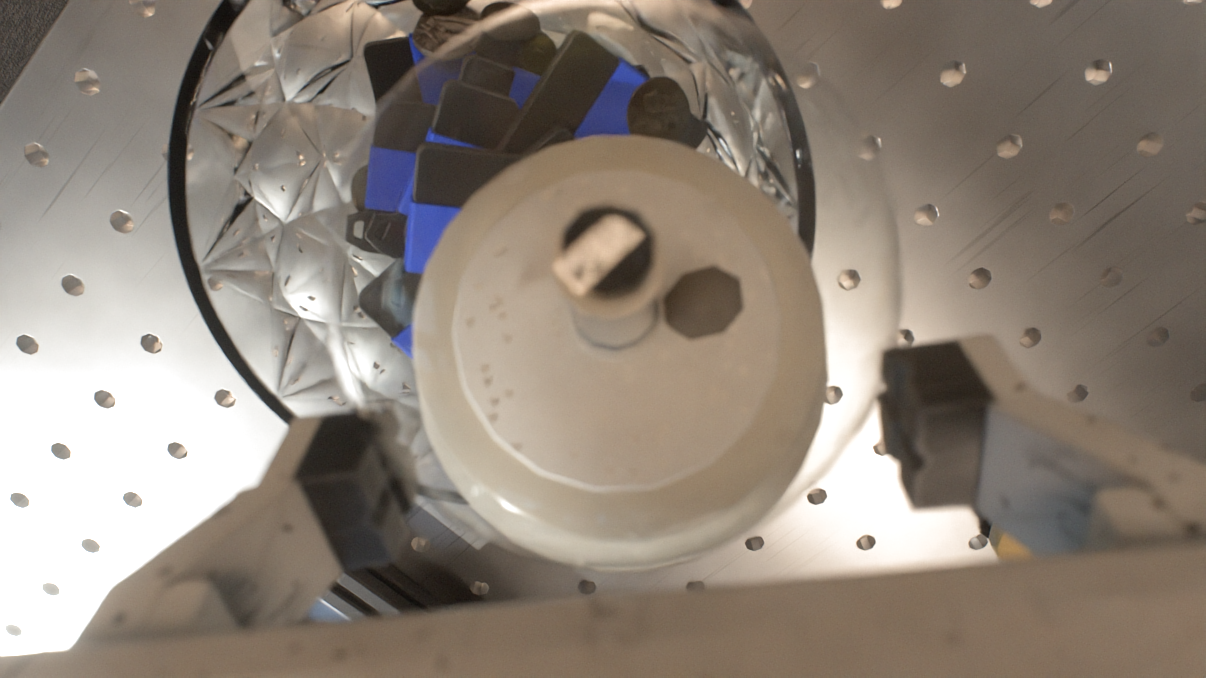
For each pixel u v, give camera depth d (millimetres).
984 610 64
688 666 64
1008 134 411
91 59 399
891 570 70
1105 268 441
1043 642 61
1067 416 93
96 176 423
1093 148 414
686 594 71
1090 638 60
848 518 511
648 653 65
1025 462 95
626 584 535
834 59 397
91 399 479
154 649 75
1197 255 437
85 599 543
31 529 519
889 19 389
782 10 387
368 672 68
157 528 518
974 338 109
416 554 526
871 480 499
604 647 66
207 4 388
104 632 88
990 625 62
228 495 507
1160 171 418
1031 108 406
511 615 72
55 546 525
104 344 464
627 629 68
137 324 459
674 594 71
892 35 392
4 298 453
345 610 506
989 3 386
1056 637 61
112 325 459
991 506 104
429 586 537
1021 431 94
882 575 69
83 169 422
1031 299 449
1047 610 63
